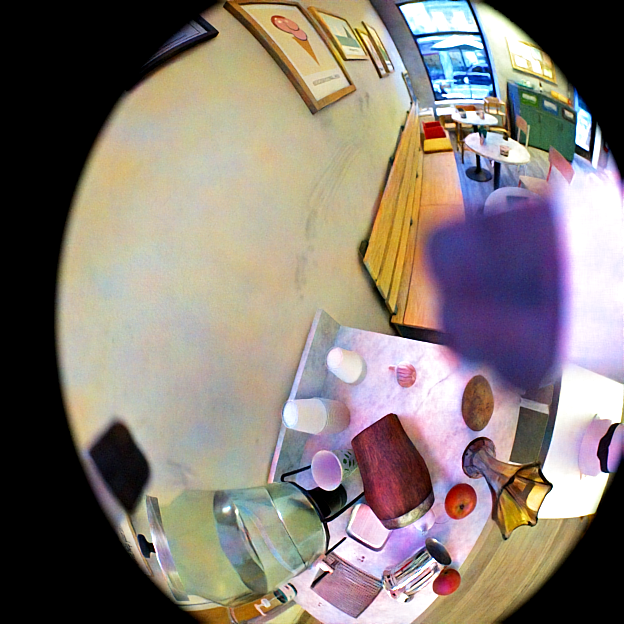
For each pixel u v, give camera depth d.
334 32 0.227
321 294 0.500
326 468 0.327
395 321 0.962
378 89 0.654
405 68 1.400
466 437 0.268
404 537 0.226
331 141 0.433
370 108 0.602
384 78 0.718
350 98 0.461
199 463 0.201
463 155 1.614
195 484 0.179
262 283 0.336
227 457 0.263
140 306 0.124
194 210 0.185
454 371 0.335
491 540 0.379
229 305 0.277
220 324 0.264
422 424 0.328
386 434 0.262
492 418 0.252
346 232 0.568
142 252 0.116
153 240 0.130
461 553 0.140
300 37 0.157
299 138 0.334
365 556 0.231
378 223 0.628
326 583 0.205
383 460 0.237
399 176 0.813
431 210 1.118
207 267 0.229
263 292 0.341
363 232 0.663
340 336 0.521
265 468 0.354
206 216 0.208
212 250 0.232
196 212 0.189
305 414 0.292
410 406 0.357
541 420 0.456
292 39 0.147
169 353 0.176
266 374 0.363
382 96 0.709
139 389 0.116
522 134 1.018
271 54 0.145
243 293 0.301
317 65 0.267
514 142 0.573
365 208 0.658
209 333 0.245
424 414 0.334
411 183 1.047
